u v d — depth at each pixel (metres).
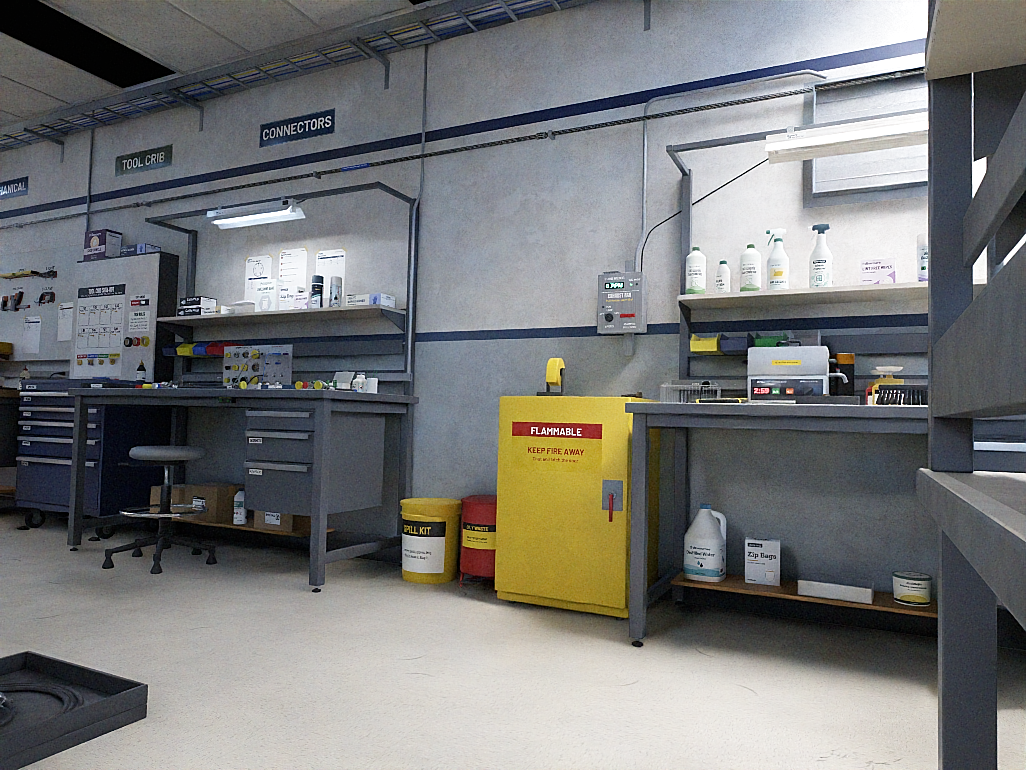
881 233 2.854
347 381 3.814
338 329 4.076
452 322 3.735
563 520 2.877
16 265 5.481
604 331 3.174
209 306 4.411
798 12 3.040
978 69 0.772
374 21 4.061
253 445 3.341
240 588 3.175
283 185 4.326
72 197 5.270
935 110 0.797
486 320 3.644
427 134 3.869
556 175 3.510
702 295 2.882
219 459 4.448
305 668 2.194
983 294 0.464
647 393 3.248
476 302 3.677
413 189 3.892
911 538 2.752
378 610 2.873
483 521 3.209
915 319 2.785
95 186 5.153
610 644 2.510
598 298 3.195
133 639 2.429
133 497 4.400
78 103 5.242
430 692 2.028
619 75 3.390
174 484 4.421
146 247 4.651
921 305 2.778
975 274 2.703
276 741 1.699
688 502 3.140
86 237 4.918
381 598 3.064
